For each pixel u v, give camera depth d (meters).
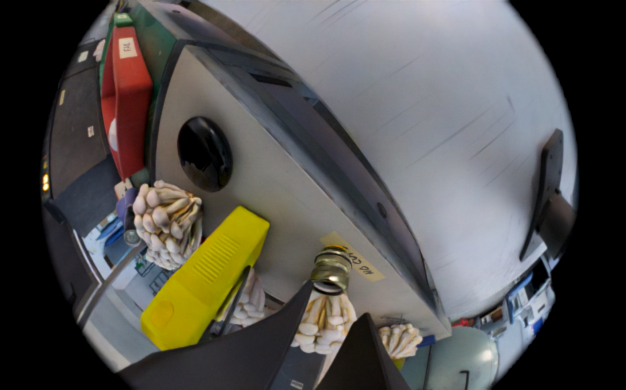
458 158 0.070
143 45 0.071
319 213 0.116
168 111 0.112
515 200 0.056
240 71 0.120
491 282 0.101
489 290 0.110
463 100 0.053
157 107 0.119
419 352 0.432
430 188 0.085
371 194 0.214
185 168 0.107
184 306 0.053
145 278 3.572
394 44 0.053
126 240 0.128
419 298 0.145
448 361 0.216
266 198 0.124
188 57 0.079
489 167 0.061
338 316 0.106
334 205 0.109
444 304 0.147
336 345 0.102
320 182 0.107
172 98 0.103
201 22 0.153
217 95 0.092
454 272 0.111
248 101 0.097
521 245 0.061
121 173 0.131
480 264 0.096
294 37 0.065
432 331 0.228
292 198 0.116
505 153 0.050
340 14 0.051
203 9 0.497
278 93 0.173
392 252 0.140
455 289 0.124
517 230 0.061
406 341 0.158
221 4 0.052
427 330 0.222
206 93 0.093
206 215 0.169
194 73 0.086
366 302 0.171
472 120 0.055
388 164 0.087
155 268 4.251
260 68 0.165
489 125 0.050
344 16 0.052
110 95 0.112
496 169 0.059
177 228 0.108
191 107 0.102
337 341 0.108
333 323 0.103
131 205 0.175
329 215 0.115
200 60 0.081
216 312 0.072
